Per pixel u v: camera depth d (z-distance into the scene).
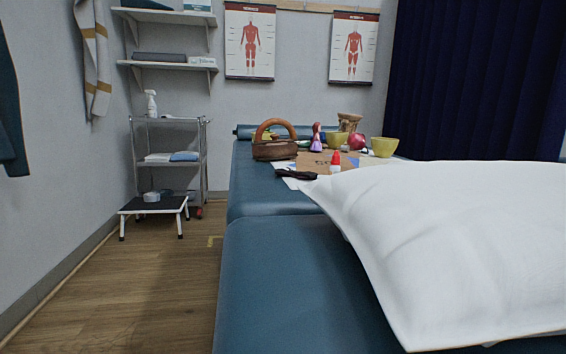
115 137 2.035
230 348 0.212
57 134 1.379
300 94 2.537
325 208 0.374
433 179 0.301
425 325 0.163
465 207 0.234
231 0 2.254
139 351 1.023
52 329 1.110
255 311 0.244
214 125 2.494
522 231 0.203
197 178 2.591
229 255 0.351
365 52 2.485
